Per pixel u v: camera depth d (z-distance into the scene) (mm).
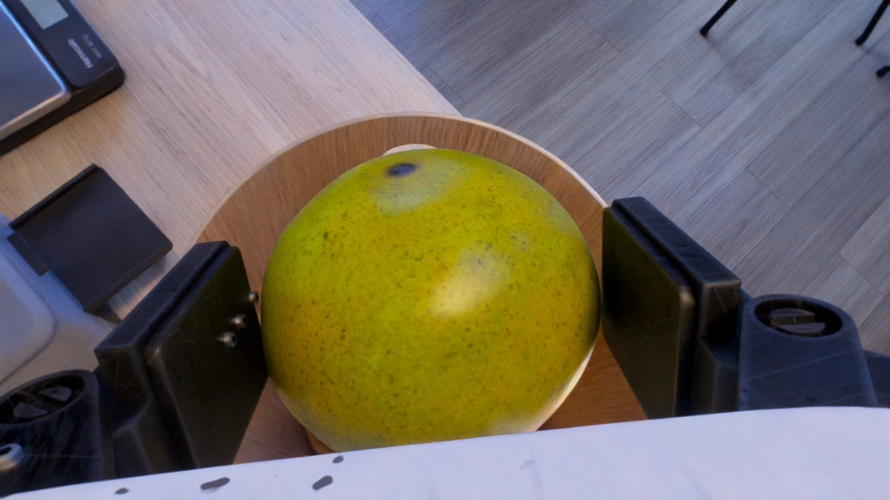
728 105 1839
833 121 1855
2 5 665
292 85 716
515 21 1866
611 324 114
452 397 91
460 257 92
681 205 1719
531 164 315
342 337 91
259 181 296
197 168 673
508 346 91
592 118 1783
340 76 726
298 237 103
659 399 90
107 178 596
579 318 101
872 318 1663
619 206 107
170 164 672
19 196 646
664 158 1762
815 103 1870
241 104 702
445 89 1769
